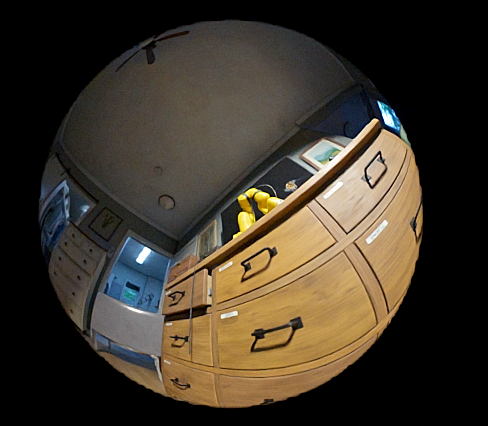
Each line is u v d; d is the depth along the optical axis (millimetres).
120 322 610
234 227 1199
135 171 1913
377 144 226
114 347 674
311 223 338
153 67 924
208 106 1488
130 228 2091
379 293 111
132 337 574
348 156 311
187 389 164
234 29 545
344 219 264
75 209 2098
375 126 220
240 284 402
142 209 2384
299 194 396
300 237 343
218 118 1606
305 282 262
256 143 1861
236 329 302
